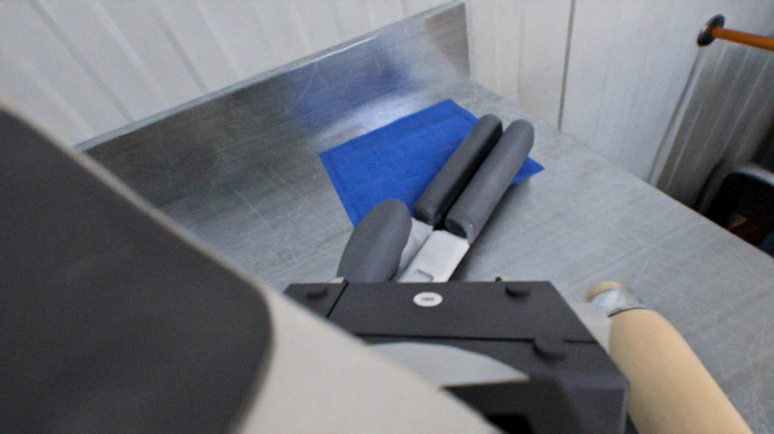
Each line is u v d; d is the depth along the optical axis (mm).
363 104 383
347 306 89
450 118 358
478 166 267
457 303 87
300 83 345
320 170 348
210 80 340
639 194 243
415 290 95
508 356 67
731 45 601
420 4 371
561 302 85
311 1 334
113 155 321
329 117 377
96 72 304
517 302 87
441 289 95
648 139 672
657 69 569
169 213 354
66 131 320
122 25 294
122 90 318
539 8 426
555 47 468
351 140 372
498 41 433
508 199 266
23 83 290
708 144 769
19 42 277
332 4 341
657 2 488
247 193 348
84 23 283
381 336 75
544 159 288
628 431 155
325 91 359
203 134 339
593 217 238
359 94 375
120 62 306
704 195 915
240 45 334
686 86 621
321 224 293
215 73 338
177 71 327
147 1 290
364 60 356
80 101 313
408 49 366
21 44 278
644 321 152
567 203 251
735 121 758
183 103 331
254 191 348
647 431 136
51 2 269
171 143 333
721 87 666
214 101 326
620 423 62
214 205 346
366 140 366
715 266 197
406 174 310
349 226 284
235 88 329
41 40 281
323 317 84
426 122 364
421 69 384
